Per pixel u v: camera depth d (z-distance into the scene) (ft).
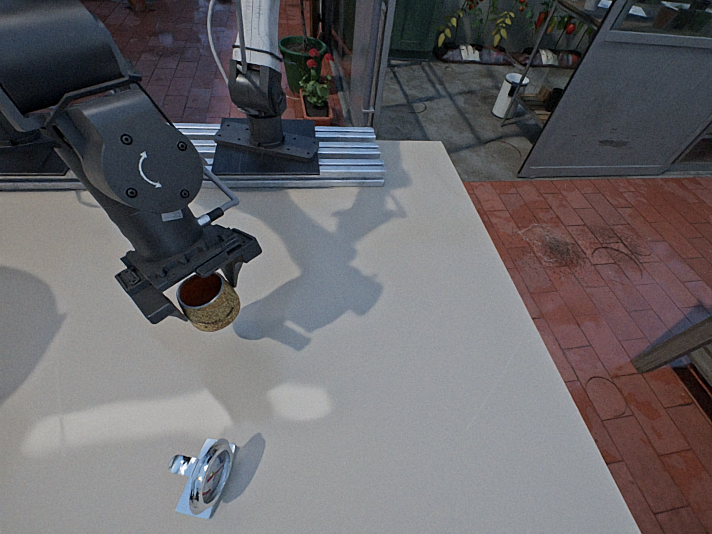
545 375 1.585
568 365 4.534
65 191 1.981
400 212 2.184
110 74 0.779
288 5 12.494
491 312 1.774
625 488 3.681
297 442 1.300
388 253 1.953
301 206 2.118
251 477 1.214
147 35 9.561
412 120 8.187
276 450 1.275
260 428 1.316
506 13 10.099
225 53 9.382
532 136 8.338
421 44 10.059
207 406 1.344
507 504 1.248
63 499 1.121
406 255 1.958
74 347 1.431
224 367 1.447
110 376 1.375
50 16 0.680
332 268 1.841
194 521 1.122
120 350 1.444
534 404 1.493
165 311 0.923
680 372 4.655
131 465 1.198
